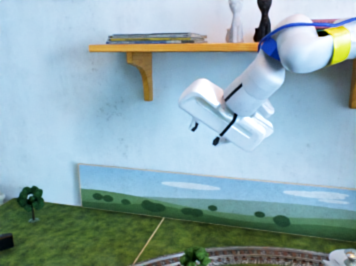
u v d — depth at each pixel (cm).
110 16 110.6
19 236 107.1
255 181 106.5
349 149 99.9
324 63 59.0
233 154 109.5
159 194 116.5
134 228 111.1
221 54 103.8
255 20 99.1
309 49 55.9
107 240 104.4
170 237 105.8
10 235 100.5
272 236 105.8
